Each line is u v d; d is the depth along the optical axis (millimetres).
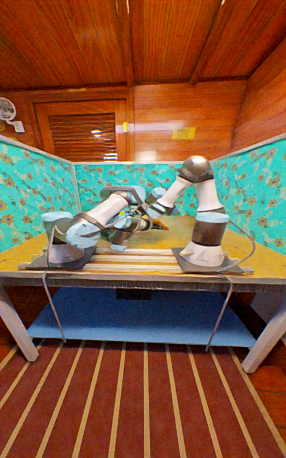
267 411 597
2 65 906
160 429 552
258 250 625
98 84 1052
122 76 988
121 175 1251
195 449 510
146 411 596
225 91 1026
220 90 1026
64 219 420
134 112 1109
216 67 918
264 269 480
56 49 807
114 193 471
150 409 602
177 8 630
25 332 693
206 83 1015
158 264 514
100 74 973
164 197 512
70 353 806
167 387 668
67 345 847
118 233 505
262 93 862
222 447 513
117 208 450
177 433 543
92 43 775
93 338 709
